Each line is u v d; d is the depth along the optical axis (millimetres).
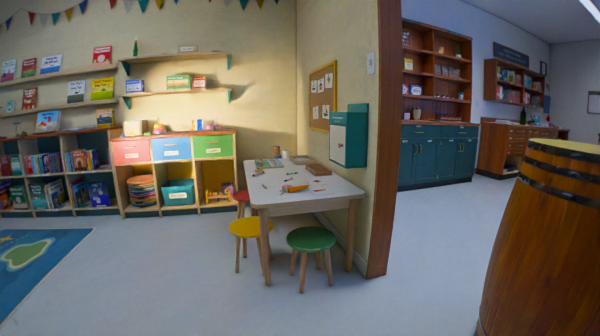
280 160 2235
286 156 2518
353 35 1366
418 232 1930
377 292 1263
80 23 1922
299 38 2504
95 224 1935
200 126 2403
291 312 1136
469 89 3187
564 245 464
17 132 1909
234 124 2641
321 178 1625
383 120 1187
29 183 1847
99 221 2006
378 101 1178
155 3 2126
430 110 3259
